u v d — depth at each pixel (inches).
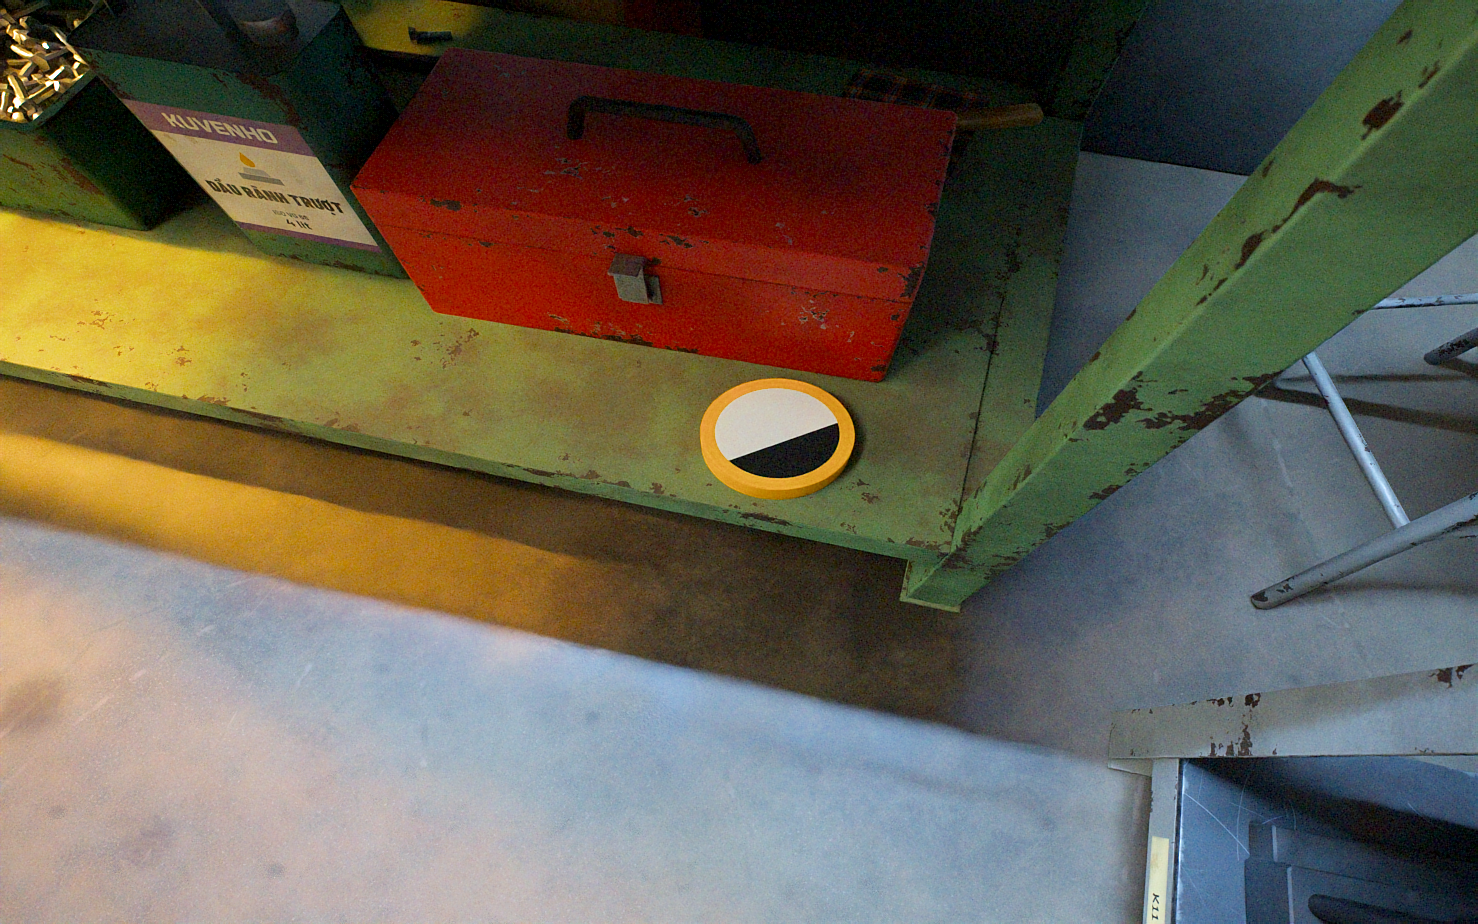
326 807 26.94
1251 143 39.70
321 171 23.63
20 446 33.54
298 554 31.29
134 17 21.56
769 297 23.26
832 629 29.97
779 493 24.30
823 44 39.80
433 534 31.73
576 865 26.15
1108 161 42.10
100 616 30.06
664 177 22.38
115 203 28.56
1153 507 32.46
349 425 26.09
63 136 26.06
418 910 25.51
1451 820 22.71
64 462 33.19
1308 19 33.48
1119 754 27.05
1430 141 7.94
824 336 24.72
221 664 29.22
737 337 25.80
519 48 35.44
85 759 27.63
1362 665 29.42
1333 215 9.06
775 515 24.62
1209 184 41.33
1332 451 33.76
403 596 30.50
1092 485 17.27
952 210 30.85
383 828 26.64
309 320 28.14
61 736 27.99
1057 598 30.59
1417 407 34.84
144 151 28.92
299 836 26.52
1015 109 30.24
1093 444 15.50
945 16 36.96
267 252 29.21
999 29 36.97
